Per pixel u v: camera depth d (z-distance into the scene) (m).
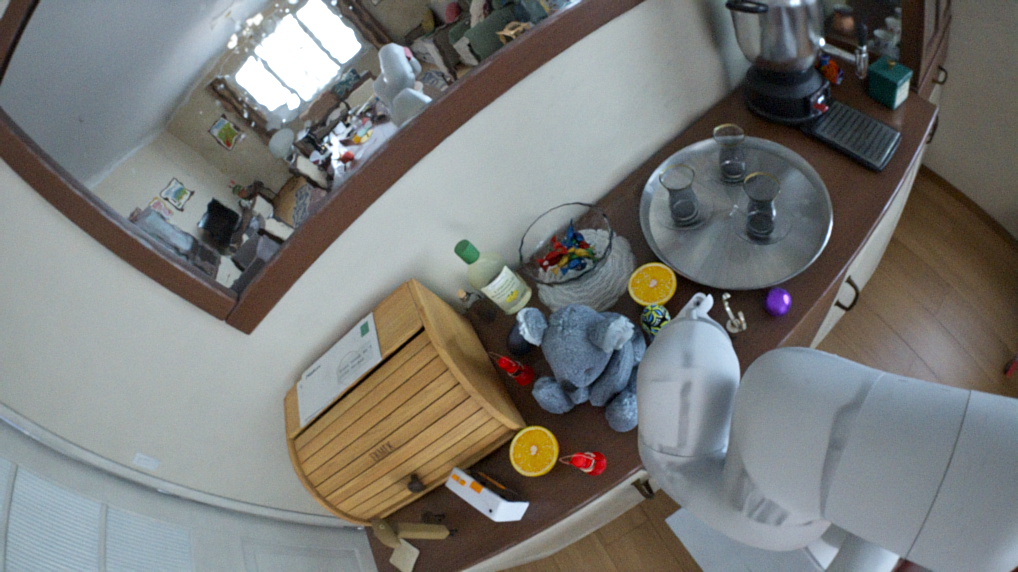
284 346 0.664
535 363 0.634
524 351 0.635
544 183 0.692
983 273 0.597
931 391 0.076
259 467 0.864
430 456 0.543
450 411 0.525
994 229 0.574
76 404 0.455
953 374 0.599
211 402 0.657
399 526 0.444
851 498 0.087
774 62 0.478
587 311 0.440
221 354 0.603
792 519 0.121
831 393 0.117
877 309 0.910
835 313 0.742
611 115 0.652
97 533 0.430
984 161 0.514
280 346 0.659
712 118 0.697
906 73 0.364
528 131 0.609
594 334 0.407
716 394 0.200
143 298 0.457
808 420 0.120
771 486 0.130
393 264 0.664
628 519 1.084
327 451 0.557
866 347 0.888
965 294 0.648
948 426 0.058
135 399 0.546
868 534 0.076
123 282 0.420
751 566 0.371
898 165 0.398
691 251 0.577
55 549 0.259
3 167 0.175
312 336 0.681
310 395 0.613
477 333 0.736
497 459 0.572
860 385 0.108
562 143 0.651
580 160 0.691
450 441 0.538
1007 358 0.418
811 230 0.467
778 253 0.486
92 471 0.539
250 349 0.630
